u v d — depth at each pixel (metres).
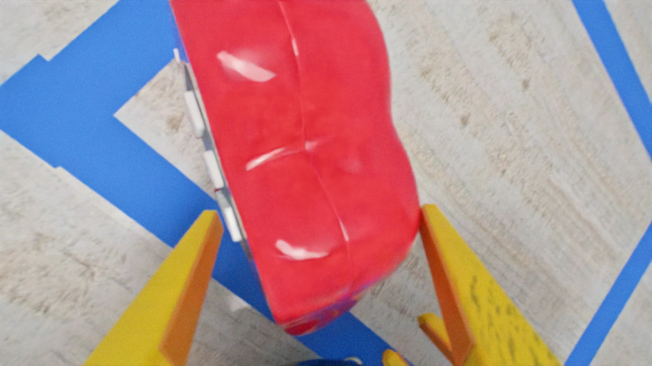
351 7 0.090
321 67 0.088
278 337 0.238
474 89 0.282
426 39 0.261
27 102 0.175
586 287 0.361
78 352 0.194
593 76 0.336
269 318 0.234
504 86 0.294
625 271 0.384
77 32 0.181
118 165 0.193
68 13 0.179
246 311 0.228
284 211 0.093
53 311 0.188
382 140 0.110
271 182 0.096
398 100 0.257
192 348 0.217
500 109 0.295
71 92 0.182
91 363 0.072
